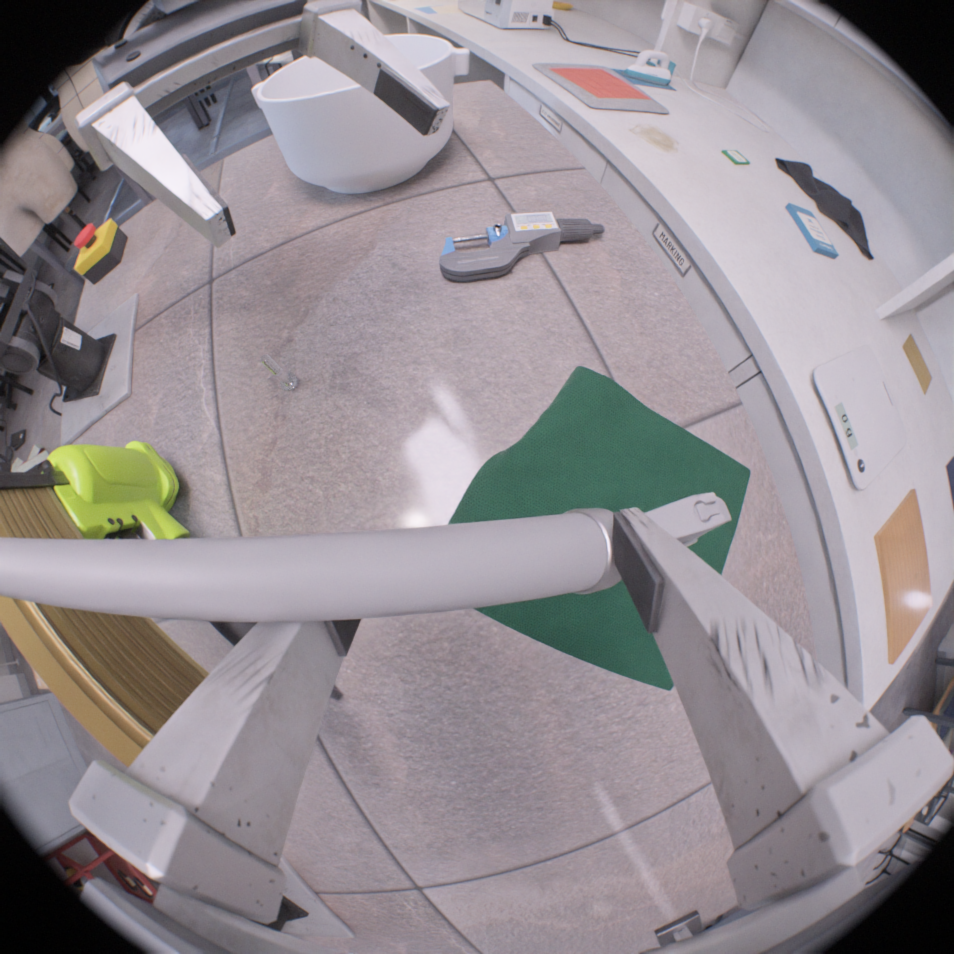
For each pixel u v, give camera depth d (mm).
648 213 463
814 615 403
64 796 501
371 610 69
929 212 248
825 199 434
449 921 205
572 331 312
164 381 296
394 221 331
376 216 333
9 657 777
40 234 1195
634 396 303
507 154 358
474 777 245
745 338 402
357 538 71
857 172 375
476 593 80
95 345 269
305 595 61
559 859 227
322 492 282
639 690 261
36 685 809
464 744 251
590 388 287
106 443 283
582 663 265
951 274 217
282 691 53
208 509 276
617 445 293
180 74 50
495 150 359
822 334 378
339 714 251
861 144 310
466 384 300
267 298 313
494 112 380
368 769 243
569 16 634
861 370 352
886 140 237
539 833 234
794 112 416
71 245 1309
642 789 243
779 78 369
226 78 1736
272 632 62
